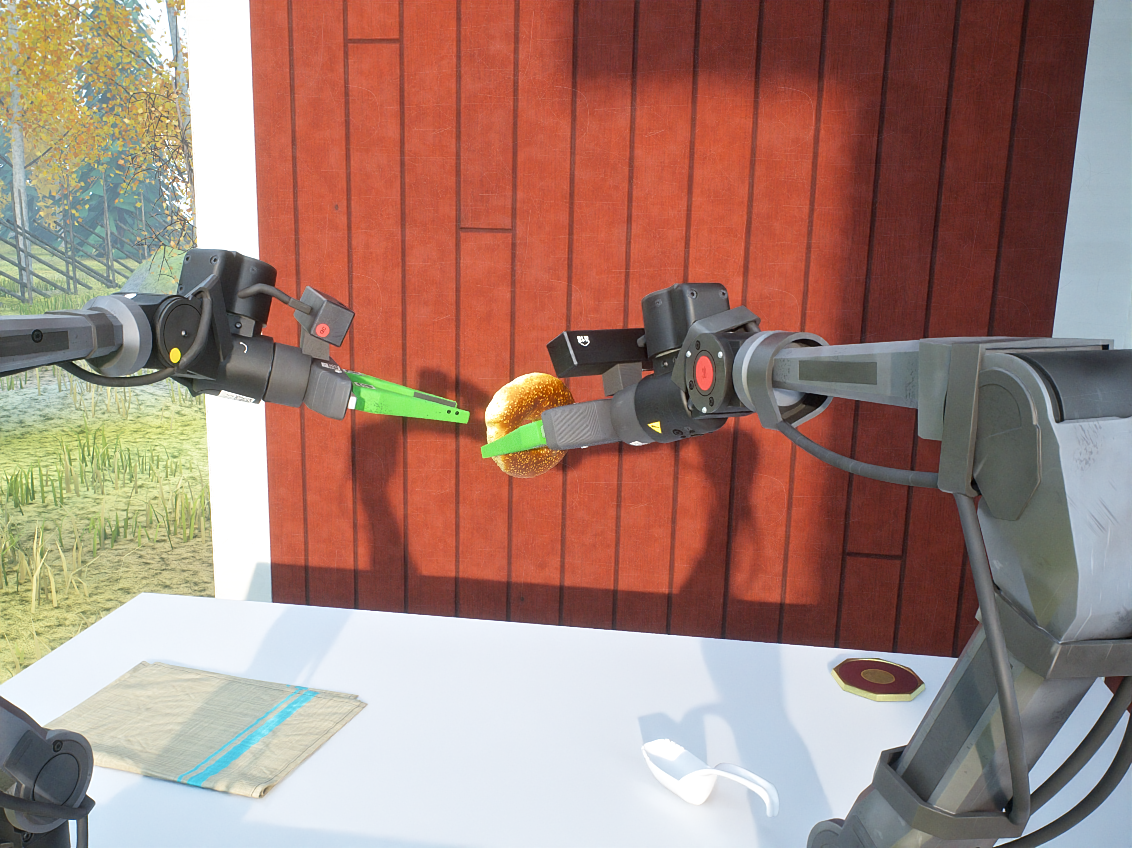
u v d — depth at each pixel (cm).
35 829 62.6
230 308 78.3
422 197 167.6
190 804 90.8
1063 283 153.2
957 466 45.0
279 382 80.3
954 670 49.1
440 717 107.6
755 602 171.9
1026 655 44.2
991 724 47.0
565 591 177.4
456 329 171.1
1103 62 146.3
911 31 150.1
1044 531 42.1
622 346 81.5
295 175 170.5
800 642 172.0
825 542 167.8
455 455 175.7
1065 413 41.3
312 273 173.5
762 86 155.1
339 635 127.7
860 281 158.5
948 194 153.8
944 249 155.4
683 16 155.0
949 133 152.0
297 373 80.7
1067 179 150.5
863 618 169.3
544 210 164.6
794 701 113.1
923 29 149.8
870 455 163.7
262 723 104.5
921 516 164.2
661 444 169.1
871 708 111.9
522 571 178.0
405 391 88.6
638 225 162.5
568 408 79.0
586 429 79.2
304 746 100.2
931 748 50.7
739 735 105.4
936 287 156.7
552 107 161.1
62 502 414.5
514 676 117.5
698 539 171.4
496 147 163.9
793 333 63.4
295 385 80.7
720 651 125.7
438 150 165.5
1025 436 42.0
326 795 92.7
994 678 42.8
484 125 163.5
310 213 171.4
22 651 291.7
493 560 178.5
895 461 163.2
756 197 158.6
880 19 150.5
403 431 176.5
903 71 151.4
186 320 72.7
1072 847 87.7
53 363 67.1
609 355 80.1
